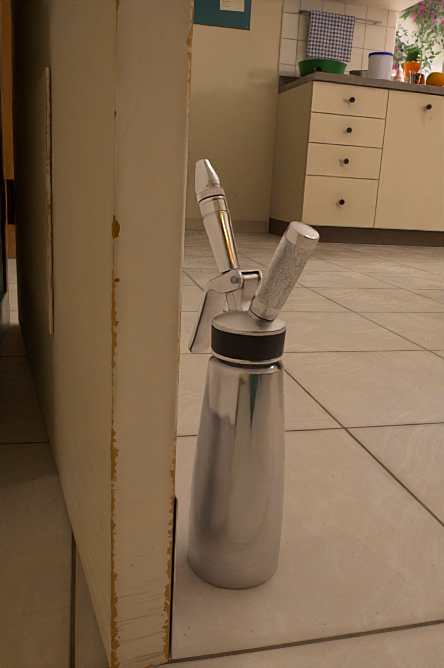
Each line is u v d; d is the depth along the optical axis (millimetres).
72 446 469
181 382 916
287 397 878
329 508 579
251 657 389
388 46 3690
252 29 3476
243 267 2197
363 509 581
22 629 400
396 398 900
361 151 3220
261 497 438
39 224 595
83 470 418
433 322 1451
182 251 301
